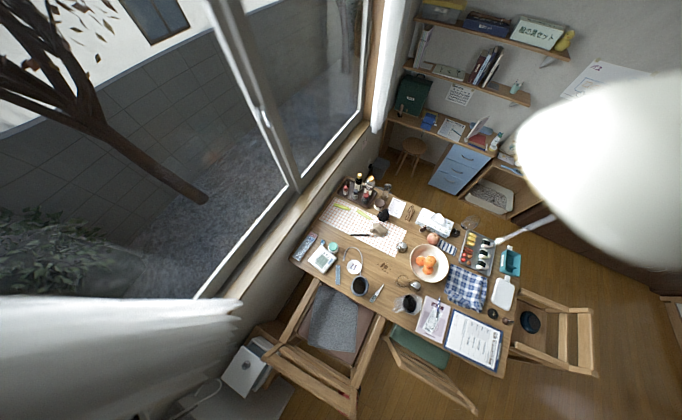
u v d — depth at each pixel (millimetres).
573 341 1458
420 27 1320
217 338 645
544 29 924
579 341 870
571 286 1679
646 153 188
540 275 1739
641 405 1234
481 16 1041
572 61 1043
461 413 1268
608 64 968
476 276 1064
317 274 1096
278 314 1554
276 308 1445
